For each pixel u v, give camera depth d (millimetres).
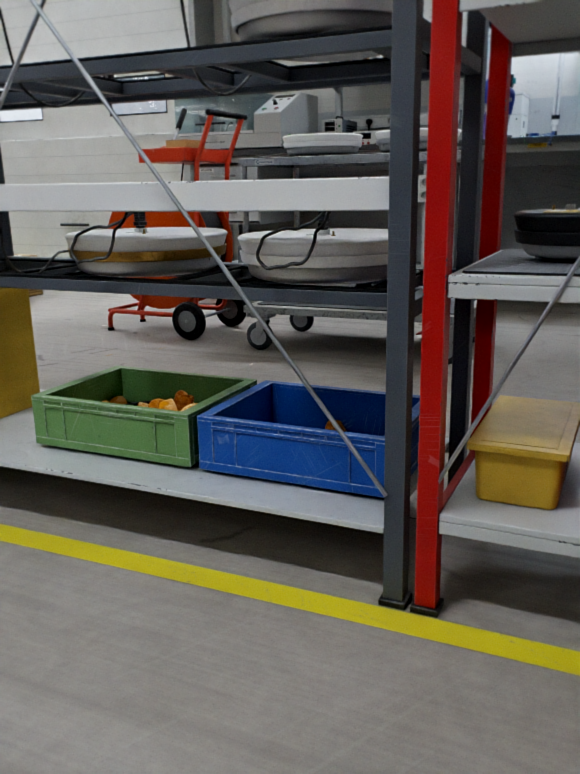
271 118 4344
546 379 2705
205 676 1099
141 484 1445
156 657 1146
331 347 3308
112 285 1483
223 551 1472
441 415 1151
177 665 1125
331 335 3573
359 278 1316
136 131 5430
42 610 1280
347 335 3566
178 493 1408
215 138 4513
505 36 1307
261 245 1311
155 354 3233
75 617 1257
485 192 1439
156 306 3678
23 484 1829
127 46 5343
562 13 1139
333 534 1534
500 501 1230
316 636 1190
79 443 1610
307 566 1408
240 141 4459
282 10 1197
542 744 958
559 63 4235
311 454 1382
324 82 1566
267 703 1040
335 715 1014
